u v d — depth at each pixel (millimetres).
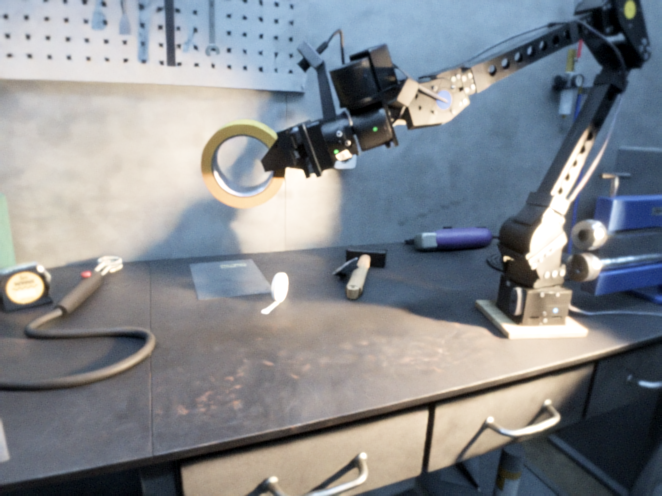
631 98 1577
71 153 953
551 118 1450
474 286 973
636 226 801
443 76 557
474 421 665
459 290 945
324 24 1090
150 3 922
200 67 994
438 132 1297
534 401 710
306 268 1058
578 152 720
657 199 807
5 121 889
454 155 1339
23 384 524
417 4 1169
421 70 1224
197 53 984
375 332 734
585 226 770
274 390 560
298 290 913
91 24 890
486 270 1091
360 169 1232
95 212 1003
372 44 1151
